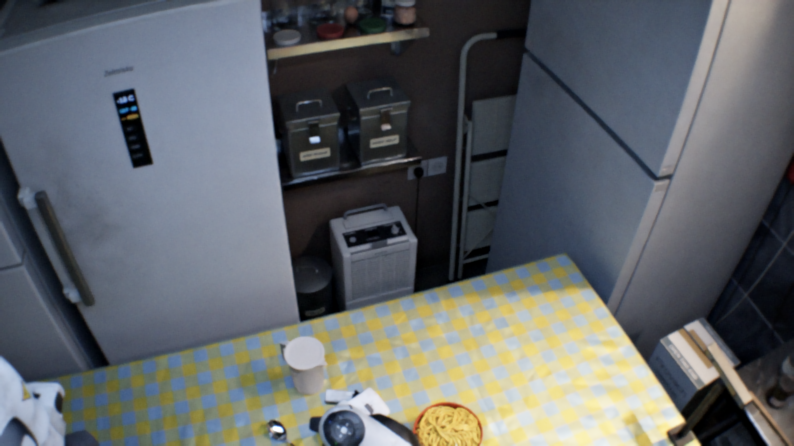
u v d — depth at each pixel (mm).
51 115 1076
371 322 1629
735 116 1400
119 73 1080
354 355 1547
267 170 1364
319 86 2054
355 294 2431
